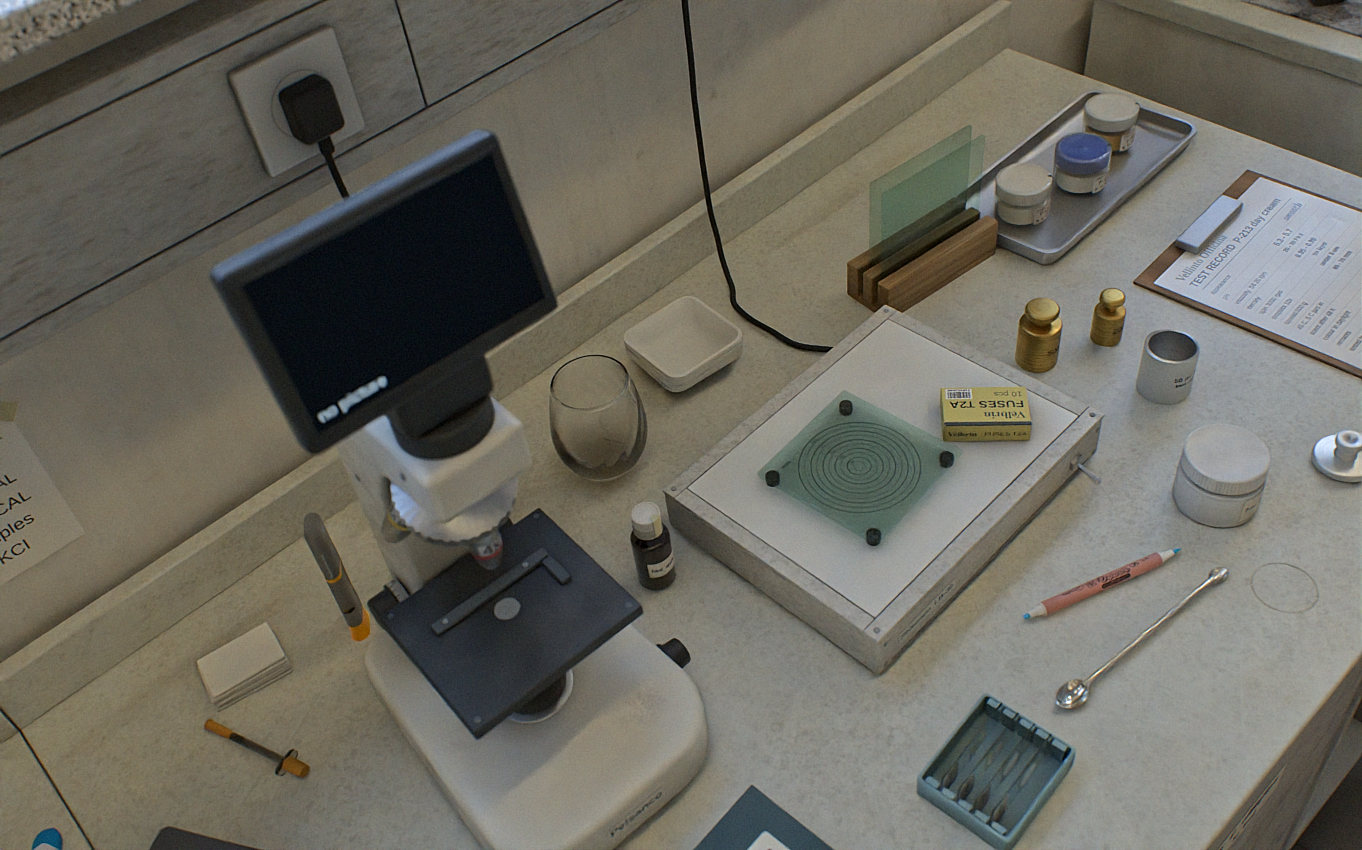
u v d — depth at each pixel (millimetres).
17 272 852
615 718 917
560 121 1178
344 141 976
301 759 989
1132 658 964
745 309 1297
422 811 945
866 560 992
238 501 1130
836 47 1408
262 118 910
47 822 978
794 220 1391
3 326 863
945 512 1016
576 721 919
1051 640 983
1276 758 896
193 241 929
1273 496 1054
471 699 830
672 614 1041
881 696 966
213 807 970
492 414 741
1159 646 969
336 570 1005
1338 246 1249
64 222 858
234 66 888
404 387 686
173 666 1067
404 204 655
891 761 928
